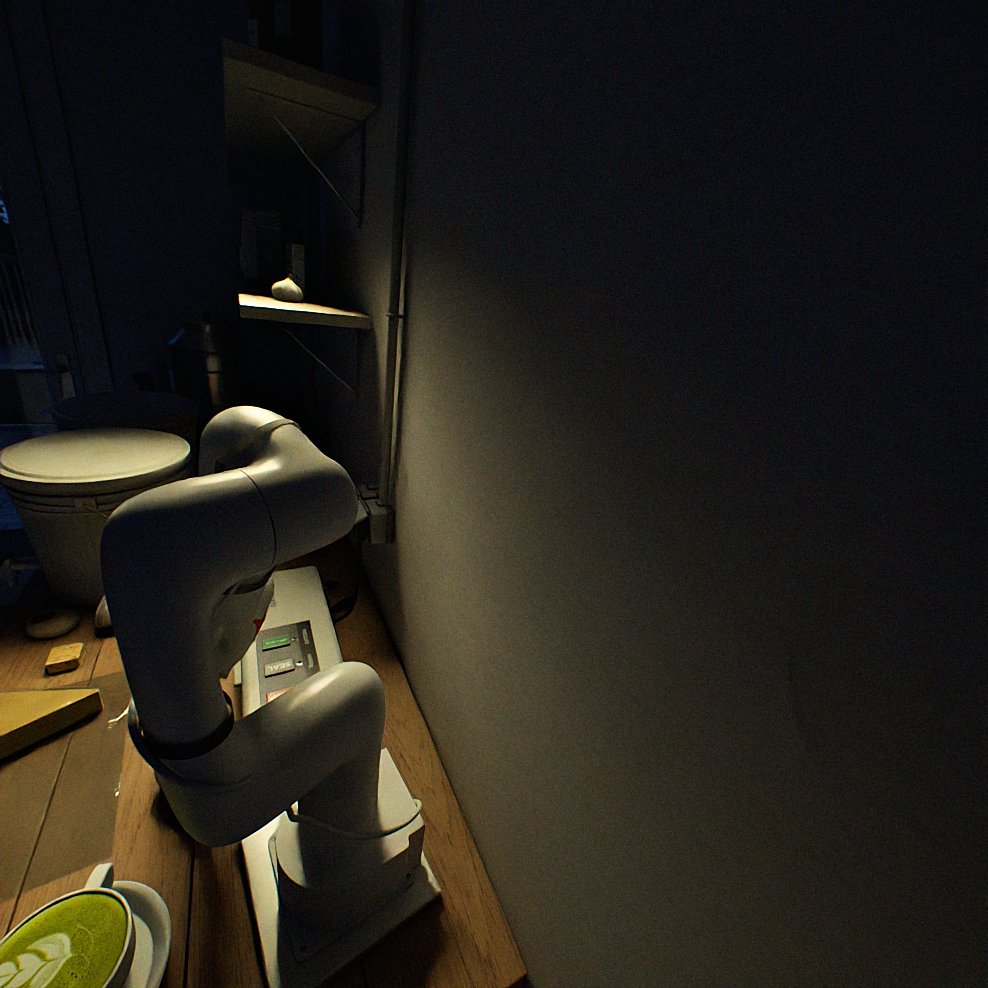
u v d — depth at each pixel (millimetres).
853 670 197
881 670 188
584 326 335
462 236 500
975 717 164
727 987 264
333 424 1303
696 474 259
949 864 173
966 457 162
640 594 303
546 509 393
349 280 1001
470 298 493
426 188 581
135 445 868
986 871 164
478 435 498
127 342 1774
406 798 520
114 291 1697
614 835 343
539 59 360
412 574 741
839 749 204
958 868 171
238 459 368
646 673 303
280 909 473
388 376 728
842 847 205
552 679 403
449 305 543
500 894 527
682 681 278
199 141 1639
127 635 278
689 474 264
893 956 191
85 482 728
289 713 370
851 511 194
